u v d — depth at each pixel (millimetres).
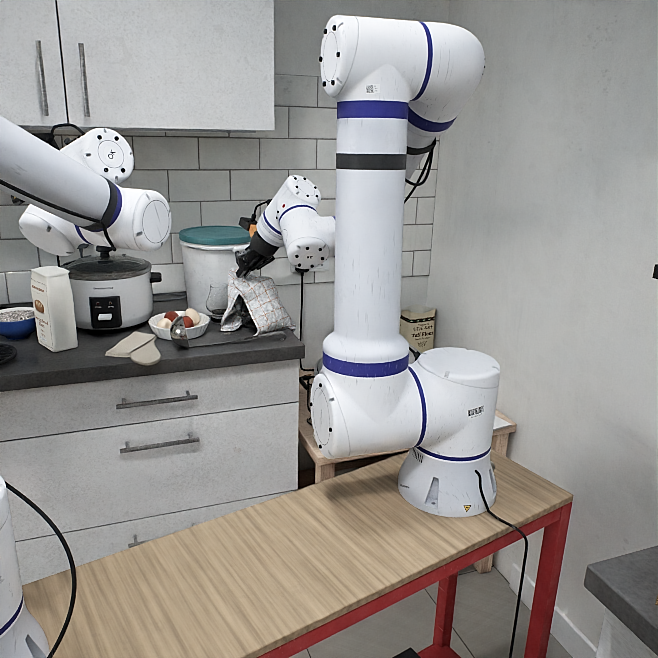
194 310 1785
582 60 1624
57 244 1069
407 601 2045
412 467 1246
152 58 1605
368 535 1143
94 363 1521
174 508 1738
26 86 1526
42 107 1552
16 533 1600
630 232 1528
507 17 1890
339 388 1095
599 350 1657
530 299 1904
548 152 1774
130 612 951
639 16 1449
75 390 1542
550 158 1768
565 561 1859
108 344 1648
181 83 1647
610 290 1603
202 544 1106
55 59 1531
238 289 1731
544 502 1257
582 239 1680
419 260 2434
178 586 1006
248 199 2126
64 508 1625
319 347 2404
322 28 2048
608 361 1631
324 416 1130
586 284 1680
